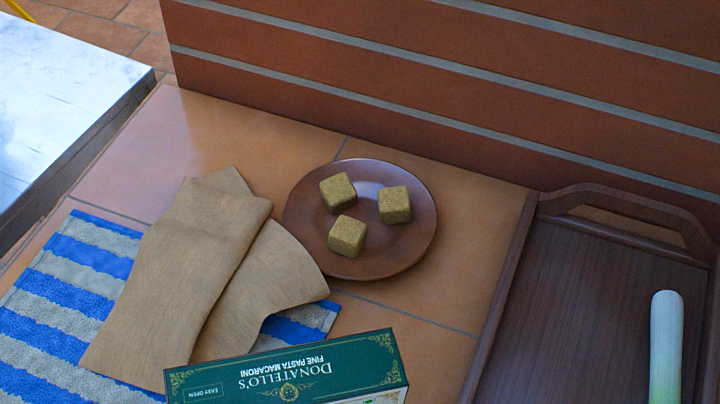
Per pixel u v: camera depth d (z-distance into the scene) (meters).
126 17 2.256
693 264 0.602
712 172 0.576
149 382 0.525
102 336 0.551
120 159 0.683
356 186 0.649
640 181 0.612
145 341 0.535
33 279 0.593
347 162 0.660
